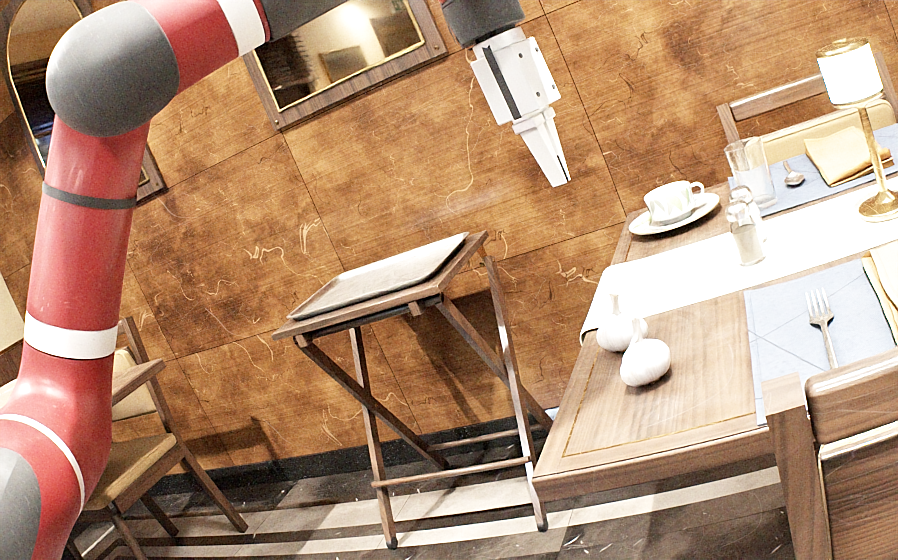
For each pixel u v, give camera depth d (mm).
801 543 434
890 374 371
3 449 557
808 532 428
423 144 2126
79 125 545
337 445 2626
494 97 808
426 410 2433
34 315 691
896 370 369
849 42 809
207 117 2358
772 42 1692
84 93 522
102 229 701
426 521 2095
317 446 2664
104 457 721
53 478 581
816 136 1351
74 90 520
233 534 2479
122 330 2337
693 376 732
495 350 2266
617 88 1881
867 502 434
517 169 2053
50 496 569
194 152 2422
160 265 2646
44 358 690
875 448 428
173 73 547
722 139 1823
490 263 1992
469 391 2349
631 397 752
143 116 567
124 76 526
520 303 2185
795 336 699
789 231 982
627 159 1934
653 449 638
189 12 537
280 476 2772
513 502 2006
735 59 1743
